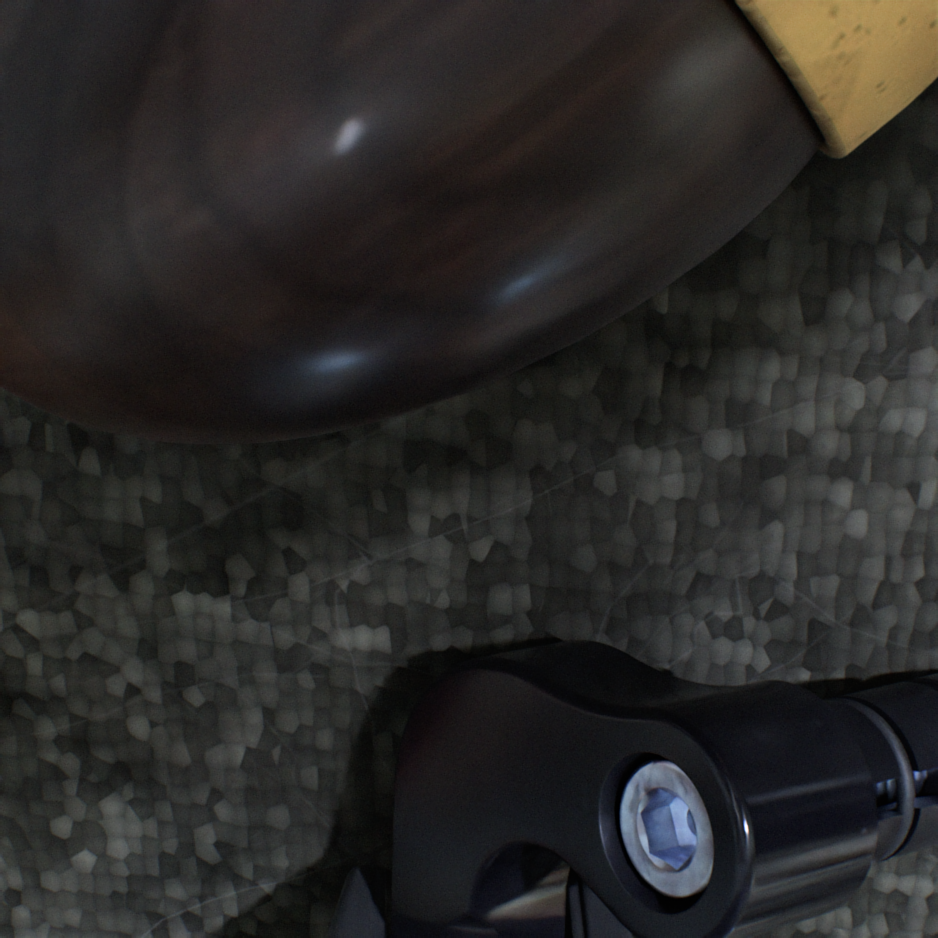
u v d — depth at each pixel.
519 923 0.184
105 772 0.200
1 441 0.179
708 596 0.184
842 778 0.163
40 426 0.178
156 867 0.206
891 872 0.201
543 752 0.171
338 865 0.205
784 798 0.159
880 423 0.173
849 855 0.163
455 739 0.179
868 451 0.174
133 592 0.187
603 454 0.176
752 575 0.182
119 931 0.212
